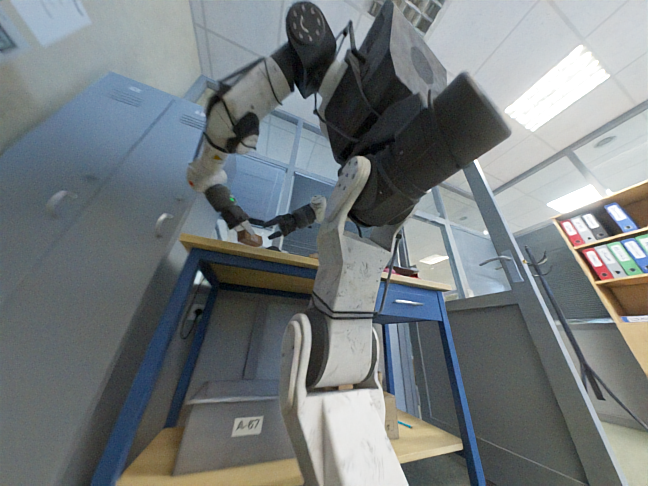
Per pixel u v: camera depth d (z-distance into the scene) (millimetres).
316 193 1784
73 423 478
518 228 3980
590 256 1788
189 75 1660
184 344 978
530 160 2528
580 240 1868
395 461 265
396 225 426
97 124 811
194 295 1083
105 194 715
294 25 401
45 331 522
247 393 858
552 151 2396
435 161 273
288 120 2152
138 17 1062
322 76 479
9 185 619
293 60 454
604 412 1721
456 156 261
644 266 1518
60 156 709
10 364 478
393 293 900
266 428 632
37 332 516
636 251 1566
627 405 1624
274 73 452
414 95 289
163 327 541
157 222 706
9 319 506
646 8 1351
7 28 546
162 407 859
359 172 329
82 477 527
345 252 360
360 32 1546
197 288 1094
